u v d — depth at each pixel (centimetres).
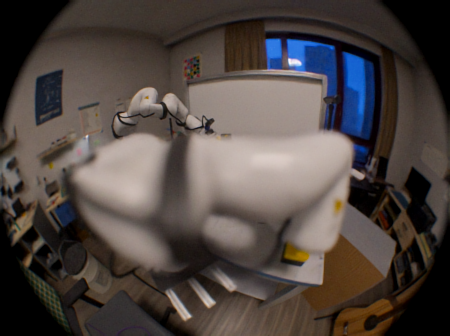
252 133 89.7
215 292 74.5
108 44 75.2
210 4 78.2
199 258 6.0
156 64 164.4
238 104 85.4
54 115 49.9
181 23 114.9
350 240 38.0
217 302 66.5
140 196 5.8
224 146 11.9
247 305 63.3
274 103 74.3
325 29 72.0
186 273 25.4
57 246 39.5
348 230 43.3
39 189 38.8
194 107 102.4
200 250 5.7
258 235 39.2
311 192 9.3
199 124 73.6
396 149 80.7
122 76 121.6
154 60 157.3
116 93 124.2
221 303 65.7
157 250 5.6
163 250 5.3
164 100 56.8
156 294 65.2
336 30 63.9
